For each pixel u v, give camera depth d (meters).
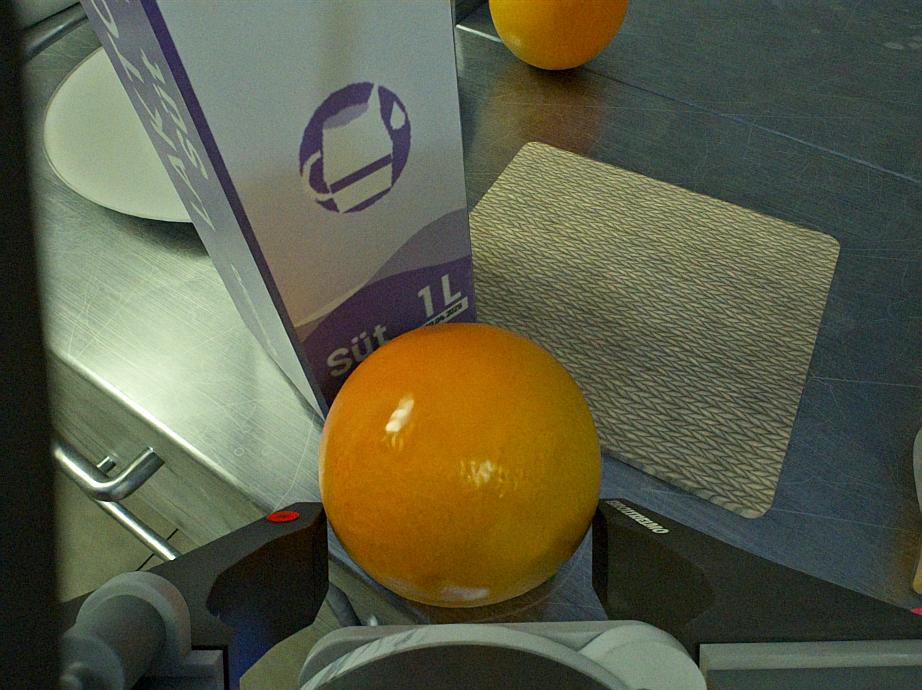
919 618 0.105
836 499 0.221
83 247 0.296
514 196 0.310
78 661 0.084
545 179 0.317
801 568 0.207
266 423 0.240
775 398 0.240
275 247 0.167
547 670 0.068
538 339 0.258
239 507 0.249
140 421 0.245
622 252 0.287
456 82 0.174
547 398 0.156
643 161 0.332
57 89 0.341
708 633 0.103
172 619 0.096
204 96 0.132
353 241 0.184
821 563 0.208
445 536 0.145
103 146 0.321
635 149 0.338
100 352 0.260
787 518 0.217
